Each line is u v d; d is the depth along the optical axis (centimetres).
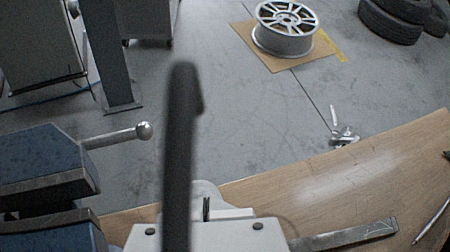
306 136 155.1
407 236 33.8
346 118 164.3
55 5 134.1
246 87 174.2
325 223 35.3
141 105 160.3
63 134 21.9
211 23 211.7
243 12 223.2
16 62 148.2
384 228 33.8
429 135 44.7
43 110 156.0
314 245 32.3
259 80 178.4
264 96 170.7
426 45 222.9
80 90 164.5
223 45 196.7
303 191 37.9
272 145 150.7
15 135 21.5
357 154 41.8
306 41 189.0
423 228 34.3
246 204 36.5
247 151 147.8
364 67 193.4
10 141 21.1
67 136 21.9
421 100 178.5
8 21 126.6
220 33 204.7
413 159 41.6
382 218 35.6
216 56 189.5
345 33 216.8
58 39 150.1
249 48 196.3
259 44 196.8
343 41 209.9
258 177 38.9
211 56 189.2
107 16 117.1
